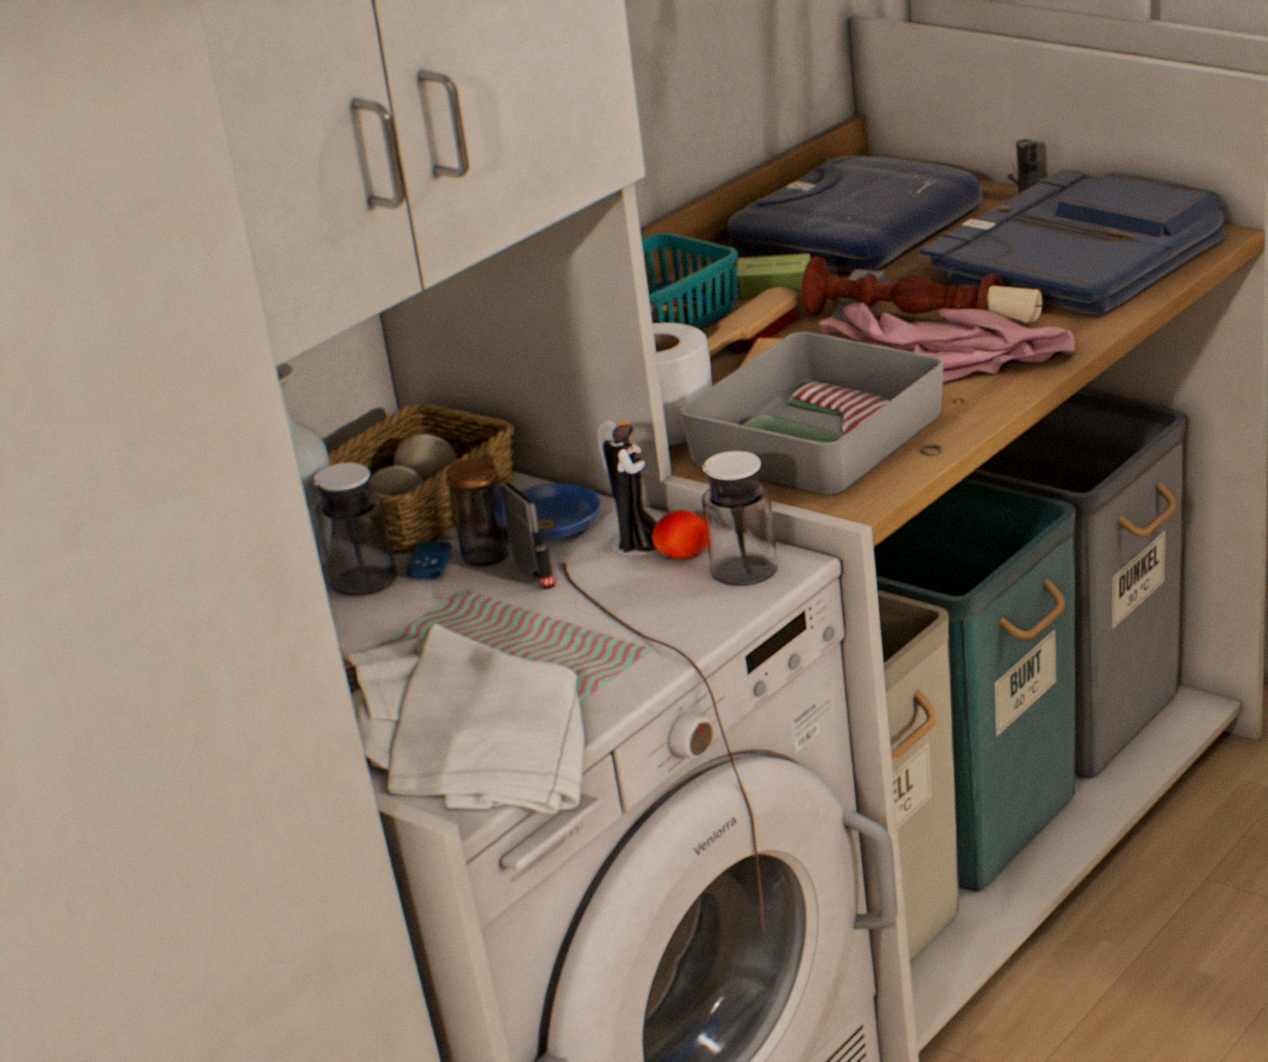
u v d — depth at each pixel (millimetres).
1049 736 3298
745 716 2469
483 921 2170
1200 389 3394
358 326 2698
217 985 1906
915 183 3242
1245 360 3332
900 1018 2895
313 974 2005
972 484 3245
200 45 1652
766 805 2469
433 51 2130
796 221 3141
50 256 1588
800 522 2555
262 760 1890
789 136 3326
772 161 3288
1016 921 3198
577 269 2531
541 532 2553
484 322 2643
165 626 1765
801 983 2639
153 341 1686
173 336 1702
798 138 3346
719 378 2851
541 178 2302
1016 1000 3157
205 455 1758
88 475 1665
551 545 2578
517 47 2224
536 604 2472
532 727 2232
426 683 2304
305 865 1964
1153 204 3148
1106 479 3246
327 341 2662
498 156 2241
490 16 2181
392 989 2102
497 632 2422
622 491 2510
